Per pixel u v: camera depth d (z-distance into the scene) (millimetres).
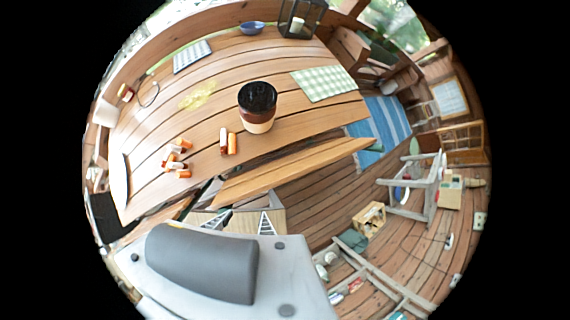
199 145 271
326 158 219
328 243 1137
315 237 1104
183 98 254
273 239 68
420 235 583
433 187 508
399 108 1572
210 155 278
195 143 269
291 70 332
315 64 354
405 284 303
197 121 269
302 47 347
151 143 226
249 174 282
